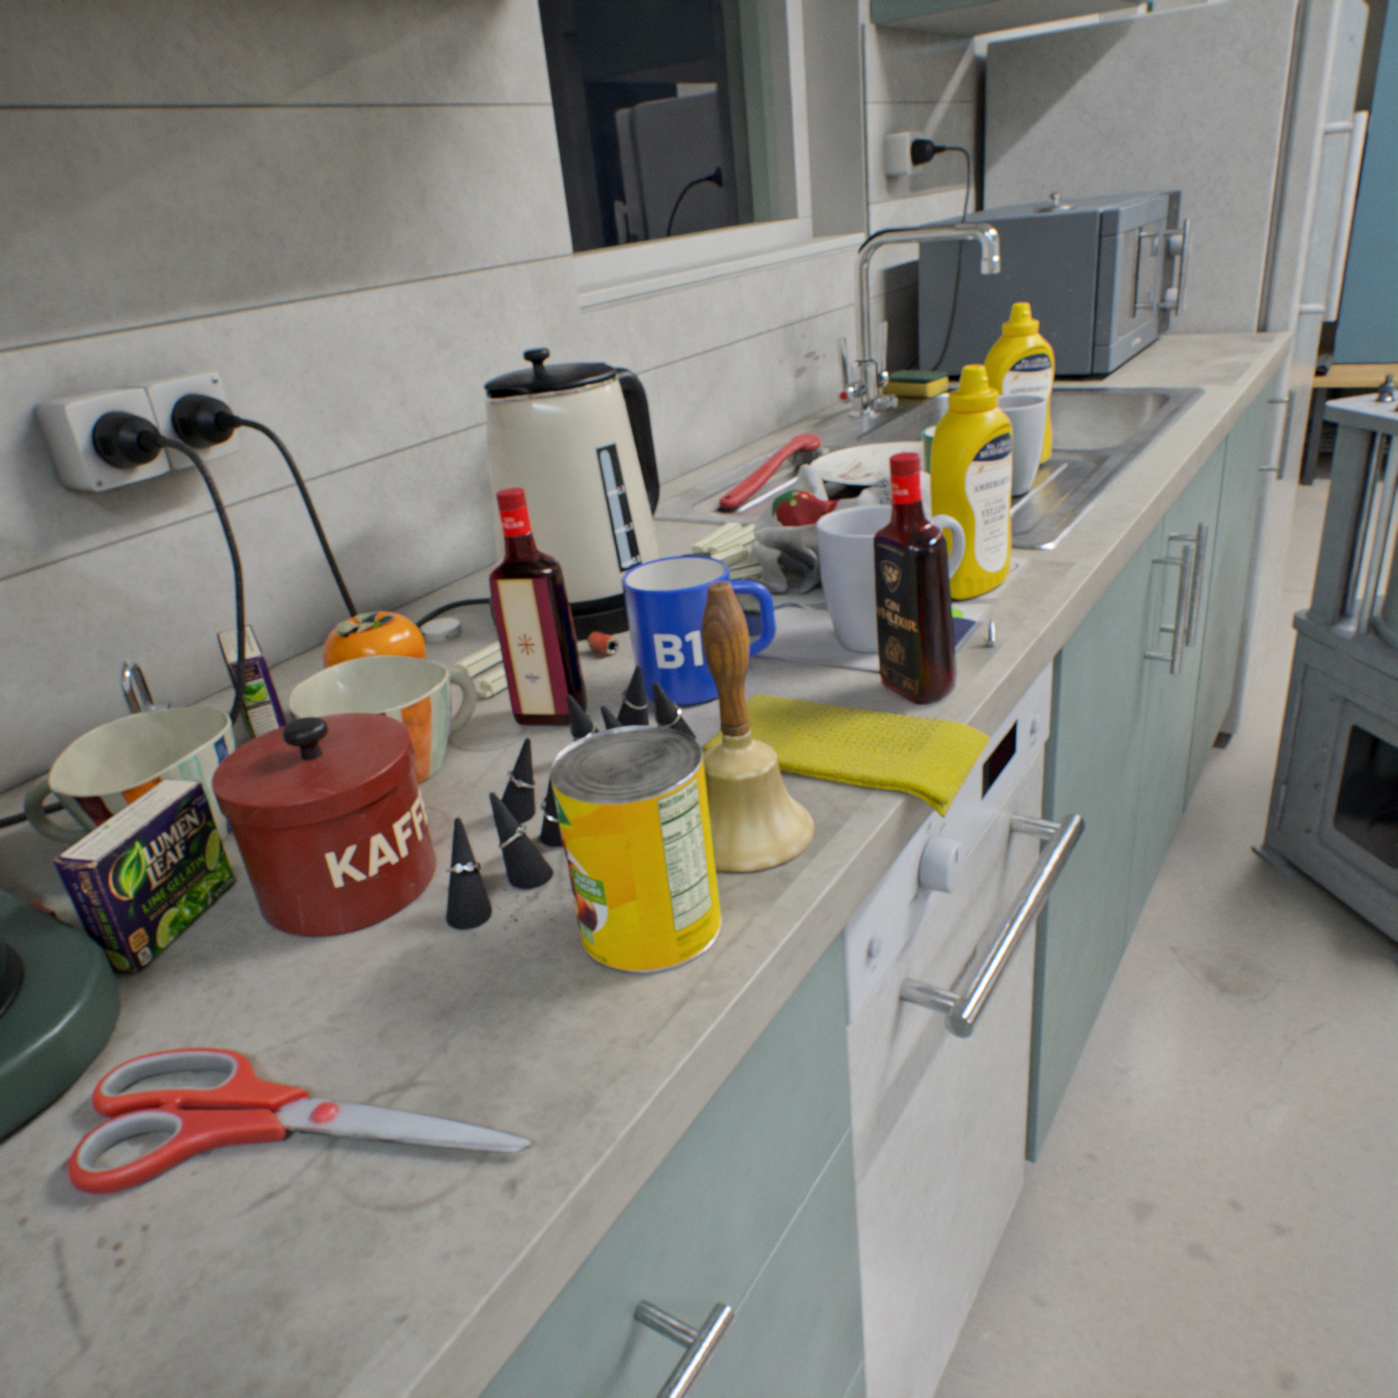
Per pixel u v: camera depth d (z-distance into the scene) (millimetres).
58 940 544
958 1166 1031
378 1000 537
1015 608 913
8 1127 469
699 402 1478
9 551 774
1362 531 1734
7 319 748
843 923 608
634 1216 503
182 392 819
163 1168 447
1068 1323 1263
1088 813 1234
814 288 1694
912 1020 835
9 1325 393
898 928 760
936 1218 994
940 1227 1011
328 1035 518
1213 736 2149
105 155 785
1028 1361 1228
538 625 759
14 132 733
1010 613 905
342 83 937
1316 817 1866
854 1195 763
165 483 863
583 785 508
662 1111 468
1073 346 1747
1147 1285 1295
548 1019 511
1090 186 2071
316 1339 375
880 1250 864
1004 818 963
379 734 612
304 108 911
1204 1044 1628
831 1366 783
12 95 729
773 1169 632
